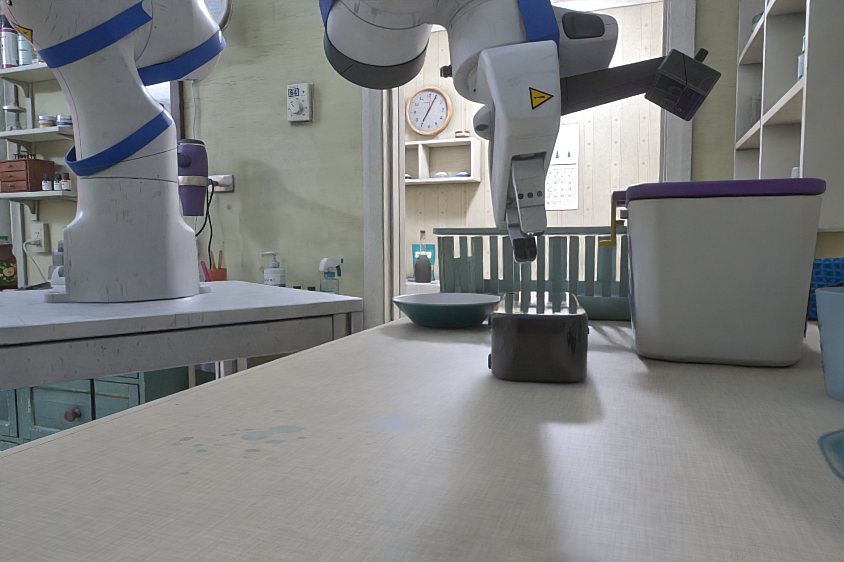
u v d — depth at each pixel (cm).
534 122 36.1
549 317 35.2
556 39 43.2
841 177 81.7
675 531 17.6
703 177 151.8
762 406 30.6
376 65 53.3
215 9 187.4
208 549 16.7
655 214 40.4
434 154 324.5
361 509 19.1
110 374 53.4
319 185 191.1
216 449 24.6
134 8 65.6
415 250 325.3
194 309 58.9
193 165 188.6
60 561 16.1
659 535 17.4
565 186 301.4
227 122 201.9
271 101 195.2
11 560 16.1
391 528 17.8
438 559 16.1
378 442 25.4
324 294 74.5
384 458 23.6
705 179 151.6
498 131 40.0
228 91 200.9
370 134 181.9
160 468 22.6
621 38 287.5
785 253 38.2
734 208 38.8
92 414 91.0
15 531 17.7
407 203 332.7
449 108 315.7
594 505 19.3
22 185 220.7
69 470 22.5
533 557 16.2
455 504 19.4
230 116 201.3
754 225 38.5
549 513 18.8
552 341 35.2
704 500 19.7
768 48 112.0
